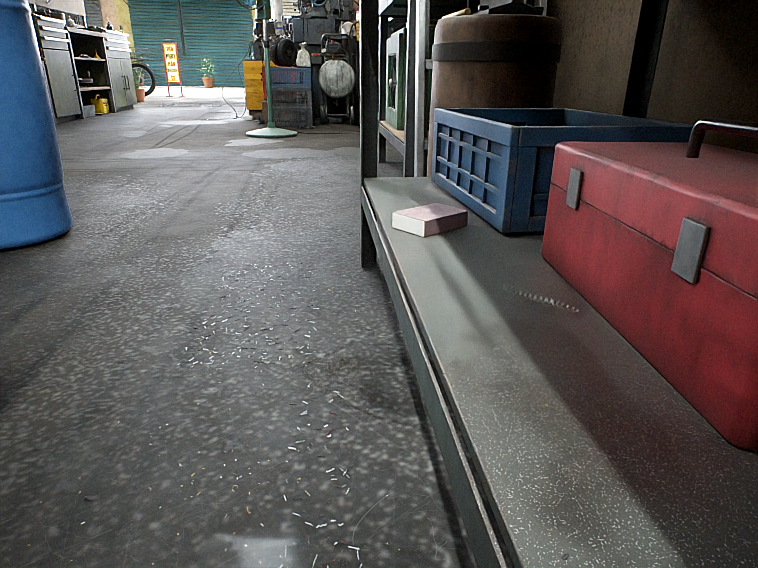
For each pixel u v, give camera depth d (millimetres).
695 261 369
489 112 1108
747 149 975
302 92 4718
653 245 429
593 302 539
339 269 1258
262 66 4756
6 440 663
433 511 564
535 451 337
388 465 630
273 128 3891
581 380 417
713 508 294
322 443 665
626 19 1346
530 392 400
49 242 1426
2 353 866
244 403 744
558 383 412
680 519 287
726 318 343
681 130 756
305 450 653
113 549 514
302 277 1205
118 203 1855
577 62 1609
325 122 5030
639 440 349
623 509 293
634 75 1206
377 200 1002
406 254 703
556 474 318
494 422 365
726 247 343
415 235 787
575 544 270
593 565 259
